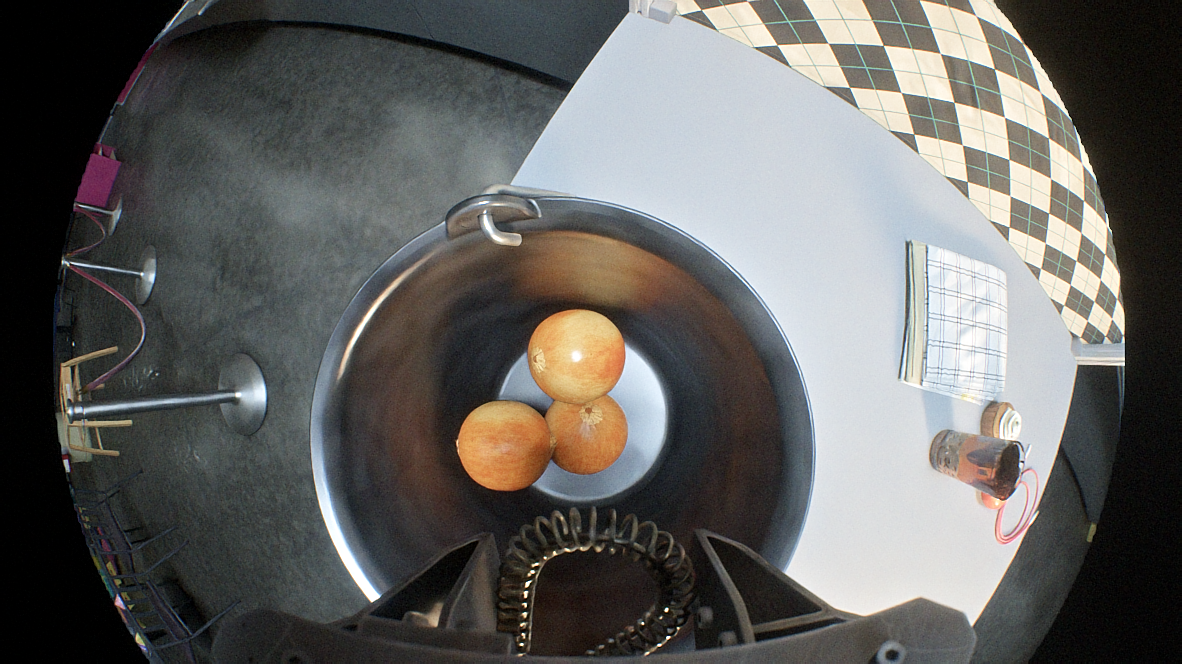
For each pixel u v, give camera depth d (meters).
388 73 1.330
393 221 1.322
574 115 0.500
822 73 0.451
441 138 1.311
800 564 0.480
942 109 0.353
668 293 0.288
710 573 0.093
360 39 1.345
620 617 0.290
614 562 0.367
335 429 0.257
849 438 0.476
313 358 1.345
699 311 0.275
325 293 1.341
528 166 0.504
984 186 0.404
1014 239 0.431
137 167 1.506
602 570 0.360
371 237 1.328
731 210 0.487
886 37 0.316
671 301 0.298
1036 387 0.444
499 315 0.381
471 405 0.448
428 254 0.245
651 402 0.486
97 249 1.569
